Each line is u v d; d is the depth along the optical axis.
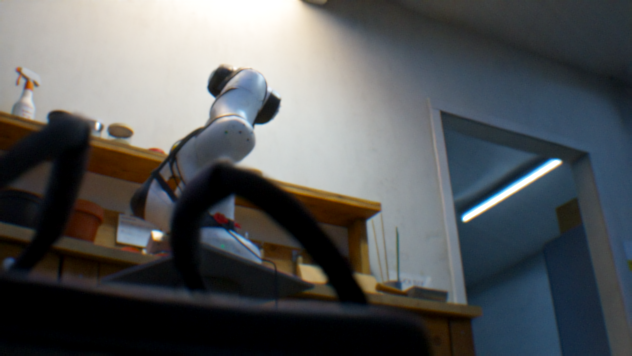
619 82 4.618
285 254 2.776
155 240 2.153
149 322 0.274
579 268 3.985
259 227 2.819
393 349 0.297
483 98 3.898
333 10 3.724
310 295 2.002
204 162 1.819
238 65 3.232
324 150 3.190
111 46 2.970
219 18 3.334
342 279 0.398
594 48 4.328
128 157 2.523
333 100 3.380
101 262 1.792
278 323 0.289
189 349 0.272
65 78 2.784
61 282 0.273
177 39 3.153
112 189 2.619
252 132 1.811
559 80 4.335
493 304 7.123
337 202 2.813
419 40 3.913
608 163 4.114
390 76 3.650
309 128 3.220
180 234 0.521
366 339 0.296
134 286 1.647
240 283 1.630
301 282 1.635
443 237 3.222
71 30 2.919
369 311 0.306
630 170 4.182
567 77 4.395
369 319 0.302
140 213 2.053
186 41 3.170
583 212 3.948
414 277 3.021
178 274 1.584
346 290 0.397
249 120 1.936
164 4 3.227
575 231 4.103
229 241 1.603
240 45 3.303
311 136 3.200
